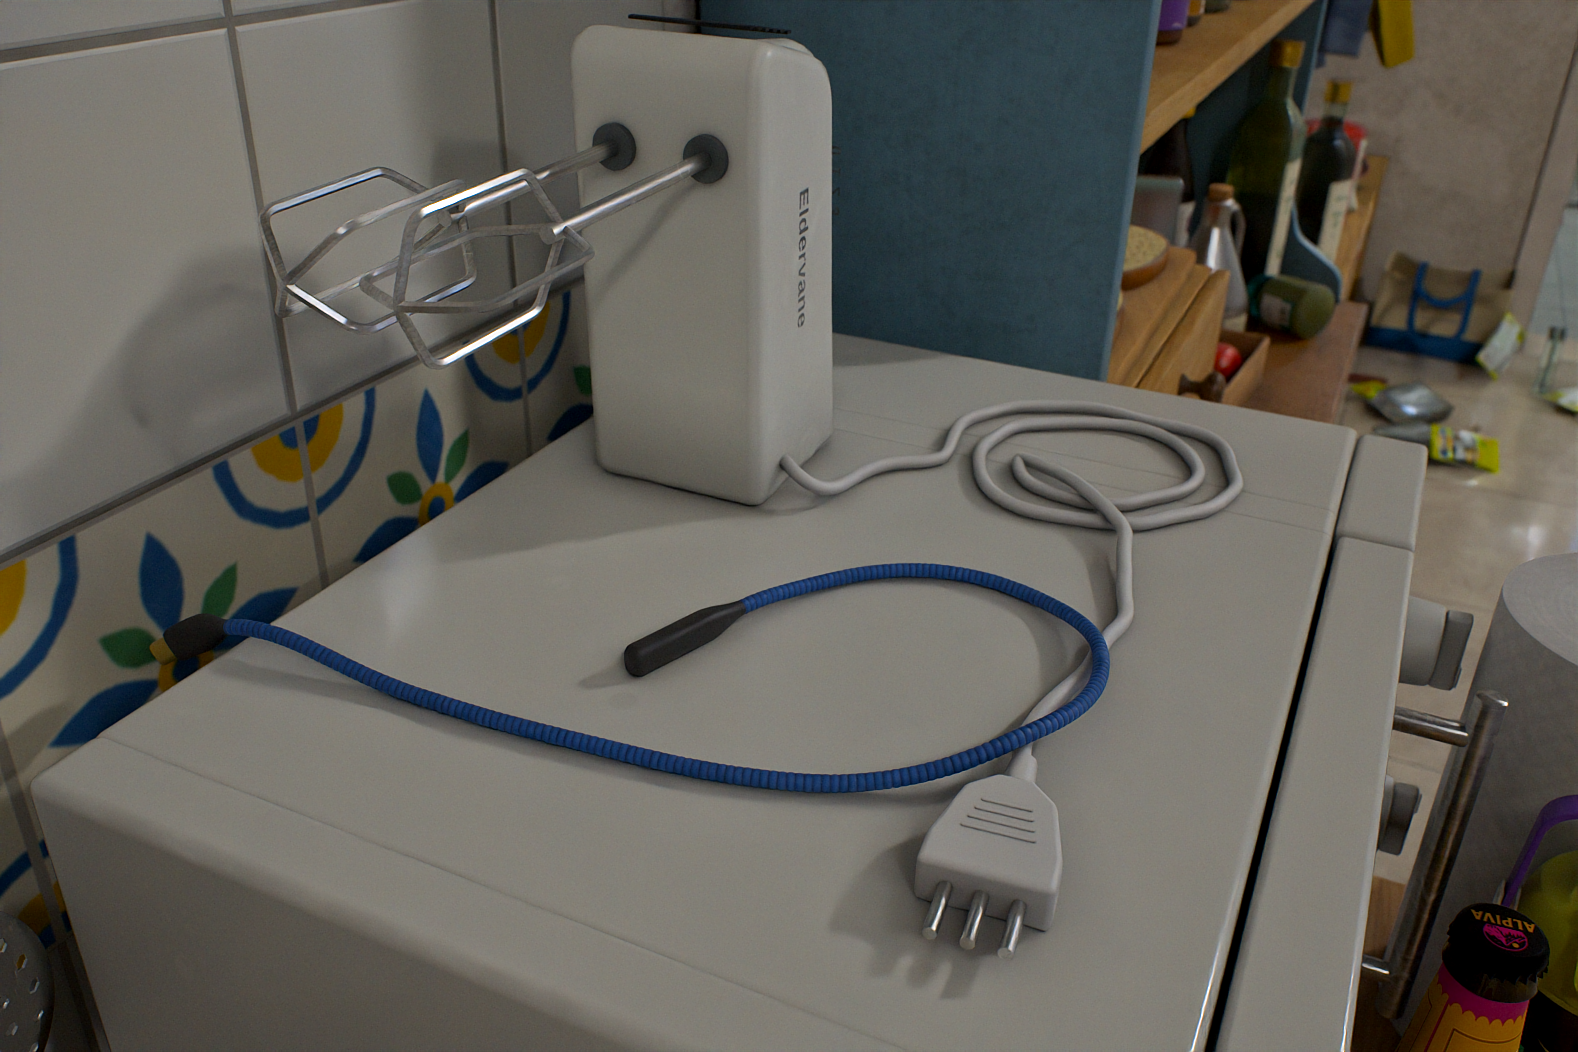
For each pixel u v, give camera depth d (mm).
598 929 339
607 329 532
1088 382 673
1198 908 350
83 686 473
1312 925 348
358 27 523
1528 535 2950
